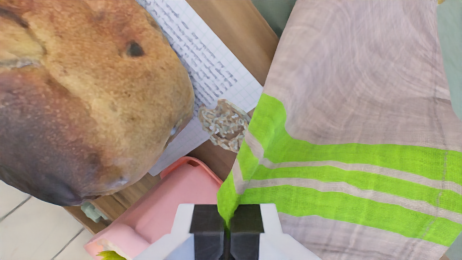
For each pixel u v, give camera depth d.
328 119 0.147
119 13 0.155
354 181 0.117
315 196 0.115
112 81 0.143
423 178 0.115
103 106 0.139
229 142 0.204
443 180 0.114
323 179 0.117
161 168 0.281
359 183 0.116
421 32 0.233
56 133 0.129
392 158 0.120
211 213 0.094
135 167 0.151
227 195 0.095
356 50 0.163
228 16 0.151
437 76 0.209
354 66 0.164
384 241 0.120
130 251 0.181
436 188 0.113
